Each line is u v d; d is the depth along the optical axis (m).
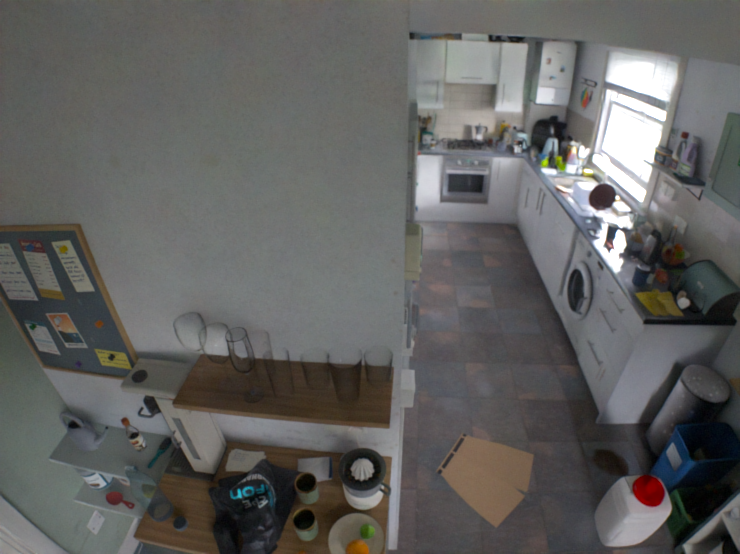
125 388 1.080
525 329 3.288
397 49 0.687
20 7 0.665
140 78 0.747
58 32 0.695
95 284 1.060
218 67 0.728
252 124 0.788
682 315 1.957
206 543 1.106
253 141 0.808
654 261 2.390
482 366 2.950
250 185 0.864
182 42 0.704
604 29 0.623
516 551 1.826
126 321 1.142
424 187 4.814
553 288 3.459
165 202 0.905
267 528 1.099
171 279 1.033
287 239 0.931
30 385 1.285
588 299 2.763
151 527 1.135
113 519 1.694
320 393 1.046
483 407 2.629
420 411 2.620
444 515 2.018
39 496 1.278
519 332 3.259
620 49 3.093
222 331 1.119
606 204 3.044
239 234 0.936
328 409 1.001
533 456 2.292
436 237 4.710
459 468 2.247
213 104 0.770
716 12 0.568
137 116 0.793
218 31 0.690
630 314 2.142
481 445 2.375
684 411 1.961
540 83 4.254
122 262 1.018
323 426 1.319
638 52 2.805
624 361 2.176
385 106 0.747
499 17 0.638
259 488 1.169
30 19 0.680
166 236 0.958
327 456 1.380
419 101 4.523
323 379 1.088
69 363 1.285
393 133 0.774
